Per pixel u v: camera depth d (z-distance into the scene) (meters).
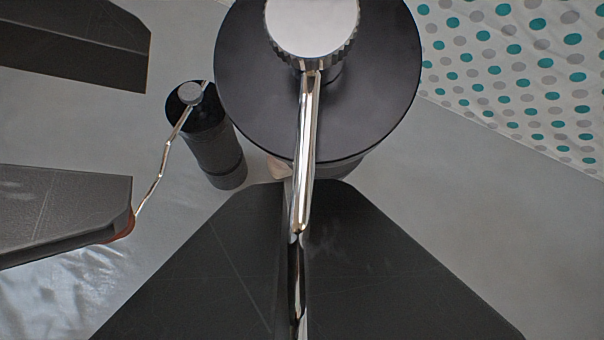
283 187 0.100
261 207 0.091
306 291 0.062
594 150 0.421
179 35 0.502
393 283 0.063
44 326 0.360
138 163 0.430
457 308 0.057
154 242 0.397
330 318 0.057
